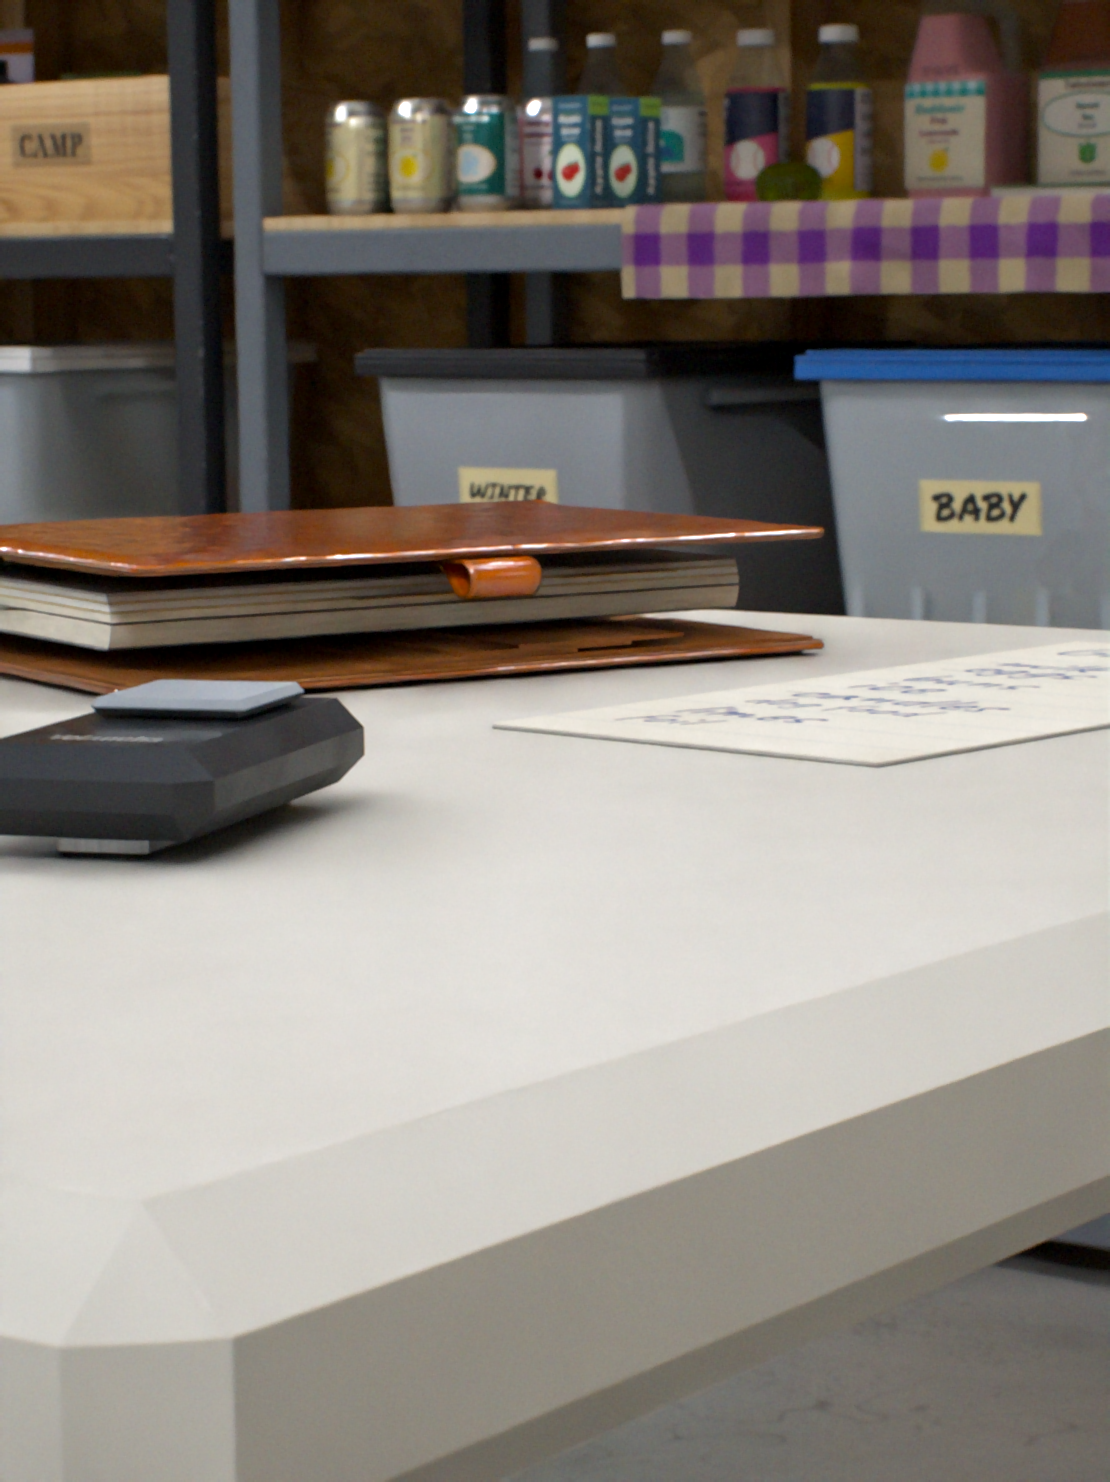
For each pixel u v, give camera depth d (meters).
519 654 0.851
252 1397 0.365
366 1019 0.457
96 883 0.564
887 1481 2.919
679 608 0.904
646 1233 0.419
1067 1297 3.437
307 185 4.261
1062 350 3.691
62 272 4.114
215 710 0.610
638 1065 0.435
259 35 3.913
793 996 0.469
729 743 0.715
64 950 0.507
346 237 3.865
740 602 3.875
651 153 3.829
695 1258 0.428
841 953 0.498
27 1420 0.363
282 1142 0.393
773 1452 2.994
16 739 0.589
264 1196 0.380
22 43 4.758
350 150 3.928
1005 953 0.504
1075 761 0.692
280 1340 0.368
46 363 4.206
